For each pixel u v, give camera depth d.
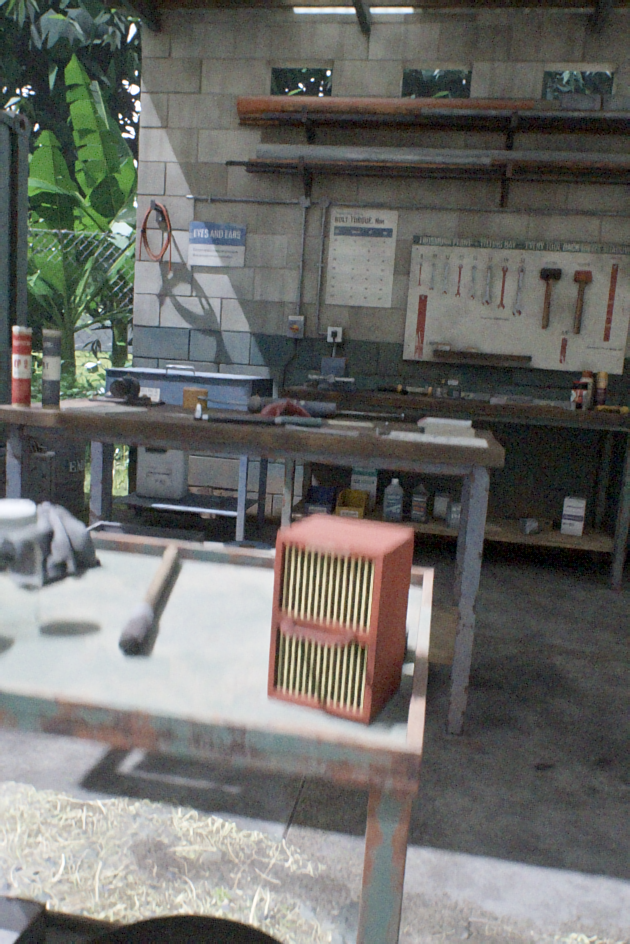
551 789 1.978
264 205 4.583
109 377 4.199
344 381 3.892
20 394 2.297
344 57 4.393
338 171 4.348
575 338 4.354
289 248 4.594
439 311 4.459
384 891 0.534
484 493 2.106
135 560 0.990
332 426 2.411
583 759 2.144
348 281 4.555
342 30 4.375
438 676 2.649
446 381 4.020
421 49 4.318
